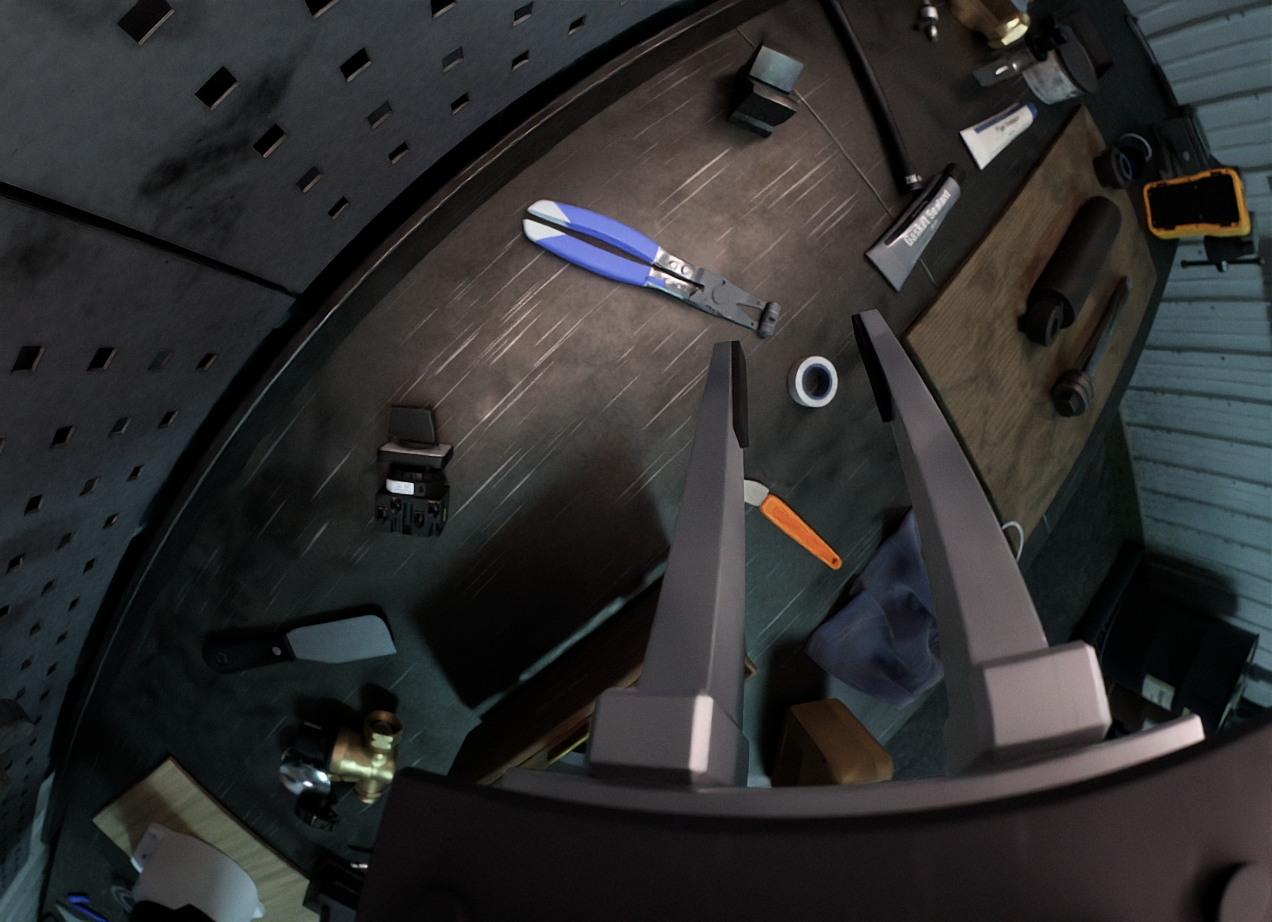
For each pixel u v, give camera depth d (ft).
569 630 1.358
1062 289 1.352
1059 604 6.411
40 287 0.224
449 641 1.289
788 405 1.392
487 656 1.319
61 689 0.650
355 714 1.259
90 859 1.146
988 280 1.457
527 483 1.268
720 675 0.216
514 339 1.203
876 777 1.186
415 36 0.416
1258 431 3.163
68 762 0.860
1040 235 1.497
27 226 0.174
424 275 1.127
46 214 0.187
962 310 1.445
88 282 0.282
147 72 0.187
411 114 0.560
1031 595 6.116
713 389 0.362
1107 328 1.562
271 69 0.299
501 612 1.308
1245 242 1.478
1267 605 3.779
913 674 1.500
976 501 0.206
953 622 0.188
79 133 0.169
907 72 1.307
